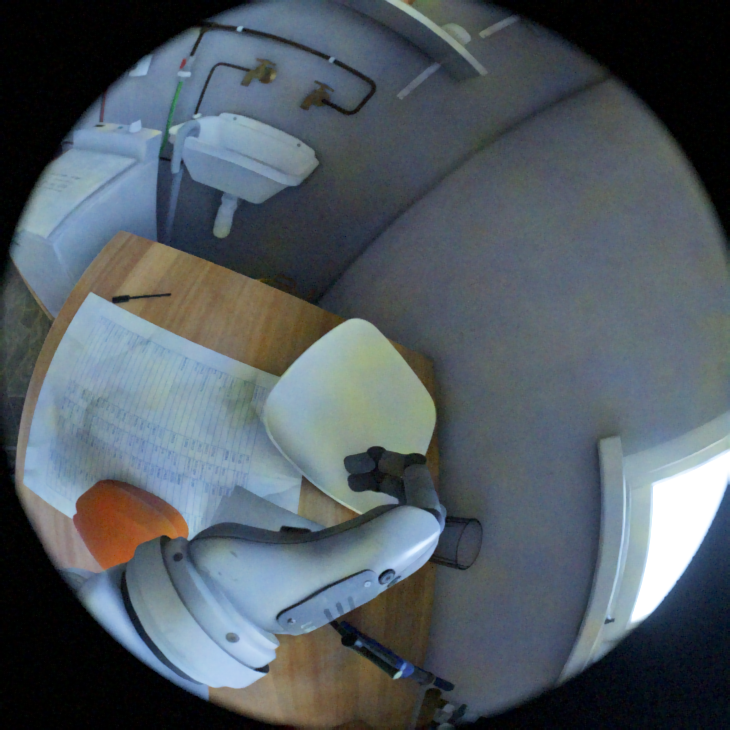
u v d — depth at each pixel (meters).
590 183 0.181
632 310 0.143
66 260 0.140
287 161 0.513
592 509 0.128
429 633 0.178
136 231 0.401
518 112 0.286
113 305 0.116
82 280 0.087
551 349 0.241
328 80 0.279
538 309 0.269
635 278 0.137
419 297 0.514
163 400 0.138
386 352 0.298
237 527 0.054
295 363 0.198
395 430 0.288
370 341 0.292
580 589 0.080
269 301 0.243
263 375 0.211
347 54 0.199
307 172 0.454
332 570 0.053
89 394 0.085
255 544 0.051
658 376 0.104
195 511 0.121
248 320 0.219
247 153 0.451
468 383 0.344
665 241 0.082
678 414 0.071
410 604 0.193
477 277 0.384
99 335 0.102
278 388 0.183
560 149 0.223
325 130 0.440
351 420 0.252
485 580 0.183
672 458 0.075
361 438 0.252
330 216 0.756
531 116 0.277
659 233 0.089
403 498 0.125
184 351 0.163
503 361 0.302
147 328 0.141
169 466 0.122
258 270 1.001
